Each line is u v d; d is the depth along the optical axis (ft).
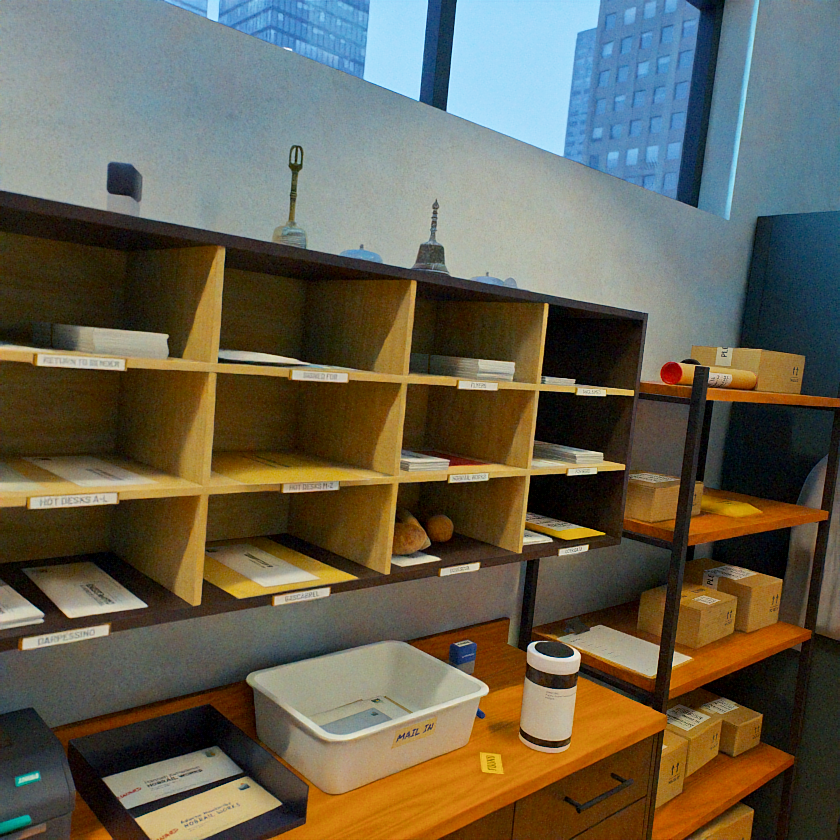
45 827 3.503
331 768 4.357
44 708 4.386
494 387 4.905
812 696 8.548
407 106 5.527
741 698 9.119
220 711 5.076
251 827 4.039
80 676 4.497
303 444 5.125
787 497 8.743
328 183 5.172
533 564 6.951
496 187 6.228
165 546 3.936
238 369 3.704
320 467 4.482
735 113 8.706
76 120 4.095
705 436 8.740
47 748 3.673
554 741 5.092
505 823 4.750
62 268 4.104
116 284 4.299
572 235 6.946
